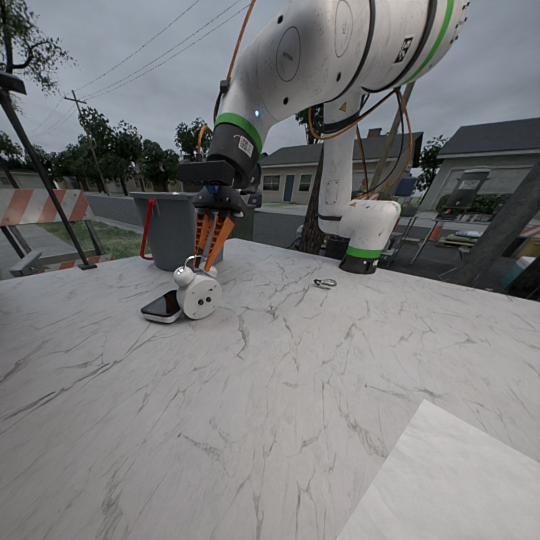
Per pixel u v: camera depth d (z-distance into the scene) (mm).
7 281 701
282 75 287
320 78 277
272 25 273
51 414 297
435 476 240
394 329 497
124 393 329
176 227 678
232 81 335
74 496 219
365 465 249
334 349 430
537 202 1101
